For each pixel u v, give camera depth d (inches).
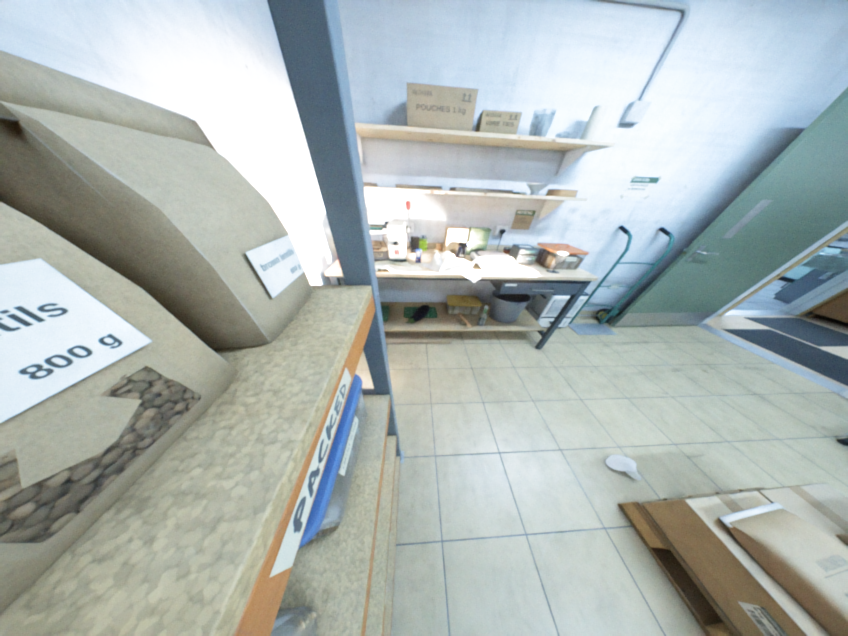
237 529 3.03
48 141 3.07
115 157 3.56
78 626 2.33
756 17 39.46
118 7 14.64
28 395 2.30
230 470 3.65
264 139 28.97
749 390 60.88
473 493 37.11
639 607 27.45
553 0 37.01
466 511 34.97
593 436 47.01
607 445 45.42
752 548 23.45
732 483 40.23
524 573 29.50
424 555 30.54
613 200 61.47
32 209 3.45
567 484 38.90
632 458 43.34
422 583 28.35
